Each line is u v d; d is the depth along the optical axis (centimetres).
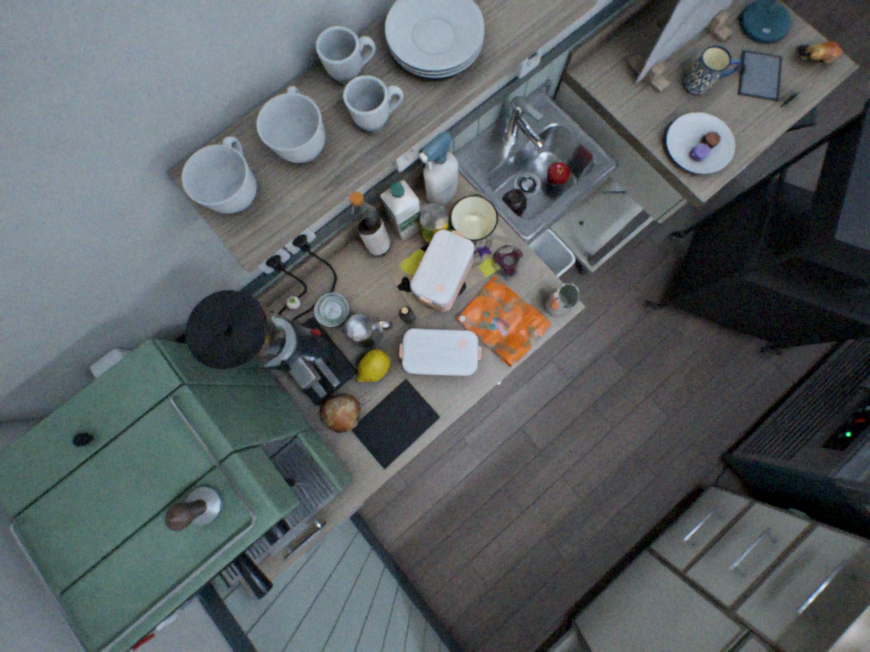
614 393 190.5
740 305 157.7
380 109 52.3
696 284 167.1
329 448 98.7
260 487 61.5
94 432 62.8
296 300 104.1
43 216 50.8
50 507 60.9
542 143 109.2
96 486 61.3
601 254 173.9
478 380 103.1
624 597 154.5
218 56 50.0
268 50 53.7
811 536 120.7
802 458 146.7
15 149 43.3
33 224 50.7
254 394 83.9
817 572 110.8
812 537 120.2
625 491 182.8
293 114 55.0
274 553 87.0
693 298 167.9
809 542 119.6
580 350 194.2
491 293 105.6
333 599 121.7
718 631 117.0
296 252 89.8
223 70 51.7
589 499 182.4
